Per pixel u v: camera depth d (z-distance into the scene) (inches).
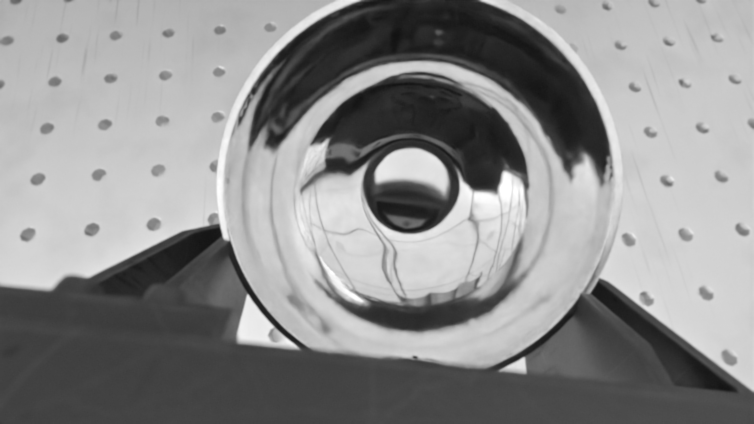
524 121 3.57
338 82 3.61
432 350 3.54
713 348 12.60
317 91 3.57
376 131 4.01
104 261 13.01
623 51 16.07
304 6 16.42
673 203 14.08
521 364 12.32
